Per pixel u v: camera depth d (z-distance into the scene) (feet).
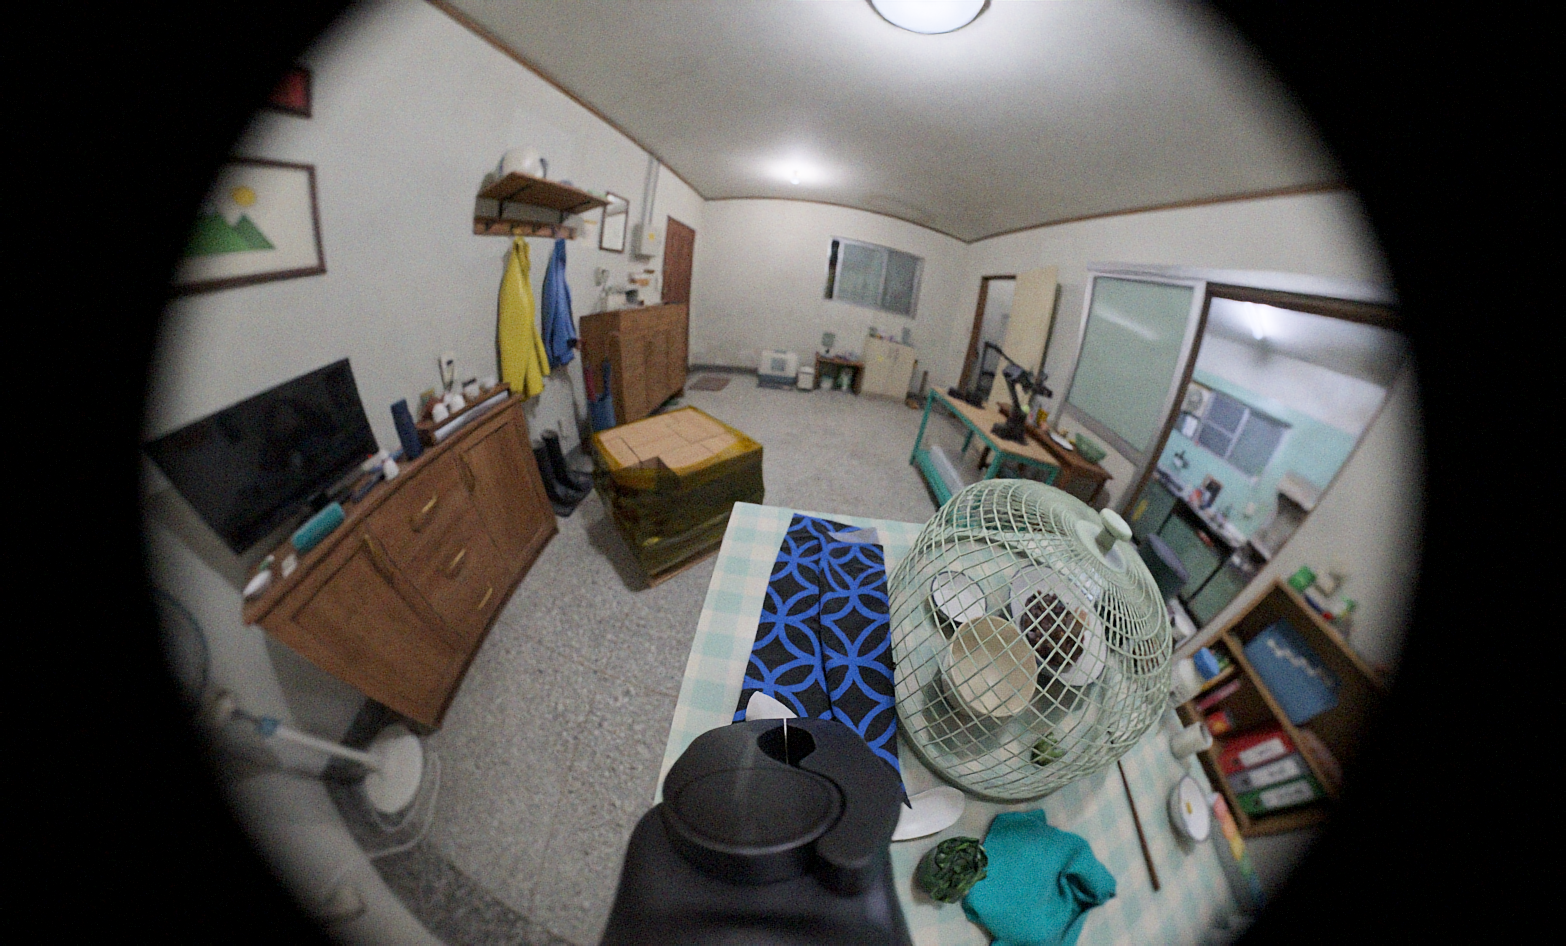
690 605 3.555
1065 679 0.605
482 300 2.278
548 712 1.856
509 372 3.142
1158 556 0.533
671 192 6.171
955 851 0.231
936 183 4.759
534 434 4.444
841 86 1.819
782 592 1.066
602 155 2.836
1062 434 4.484
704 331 12.287
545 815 0.870
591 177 3.018
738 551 1.220
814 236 9.606
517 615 2.694
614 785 1.462
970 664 0.782
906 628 0.960
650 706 2.340
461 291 1.815
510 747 1.291
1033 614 0.872
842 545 1.294
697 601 3.625
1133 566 0.465
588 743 1.754
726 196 8.471
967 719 0.629
